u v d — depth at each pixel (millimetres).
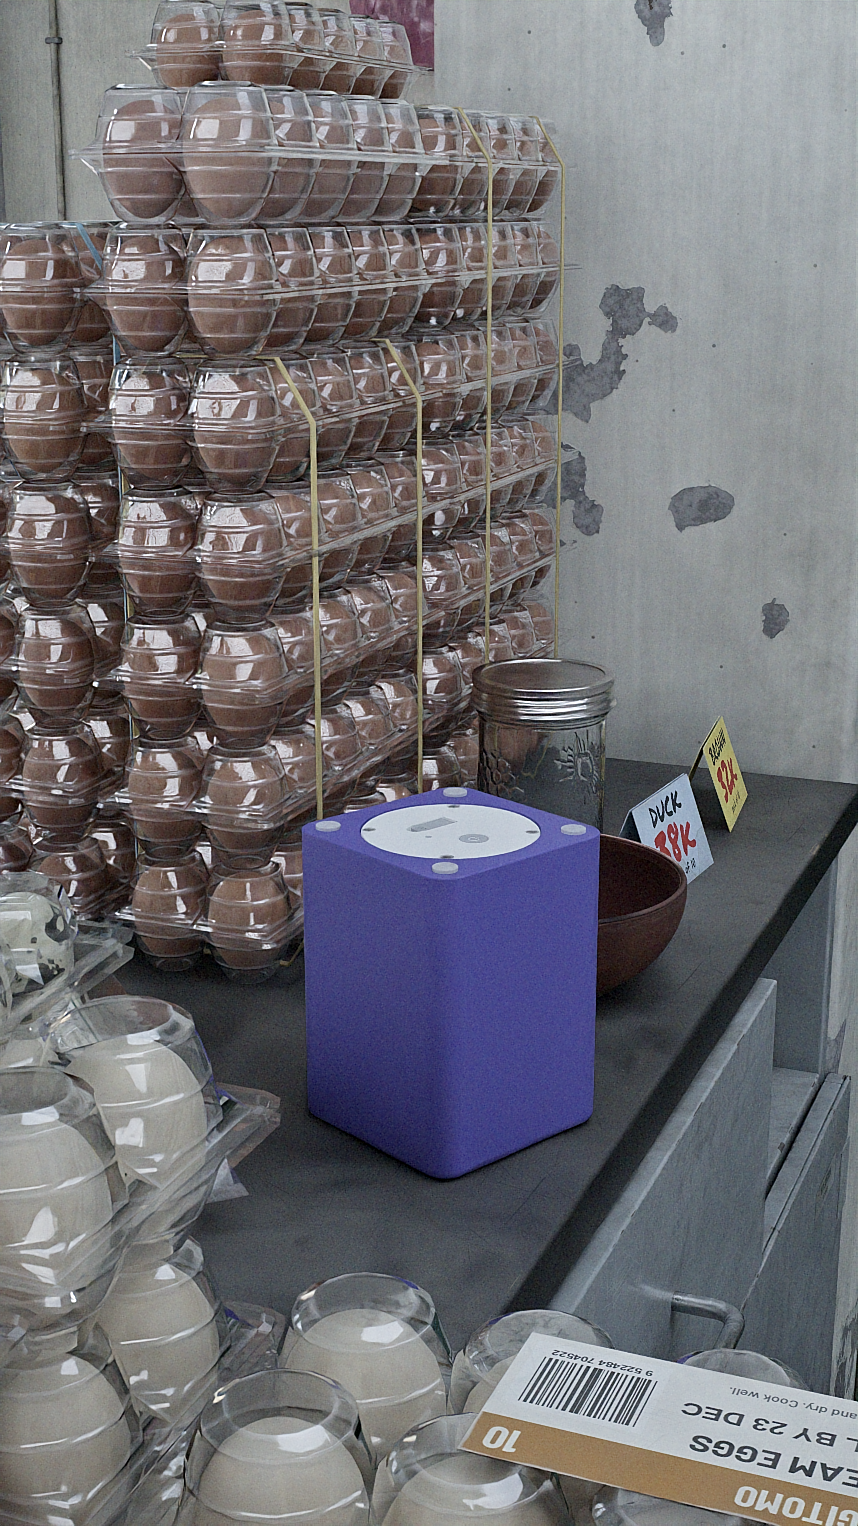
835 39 1313
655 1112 935
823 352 1371
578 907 856
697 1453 424
